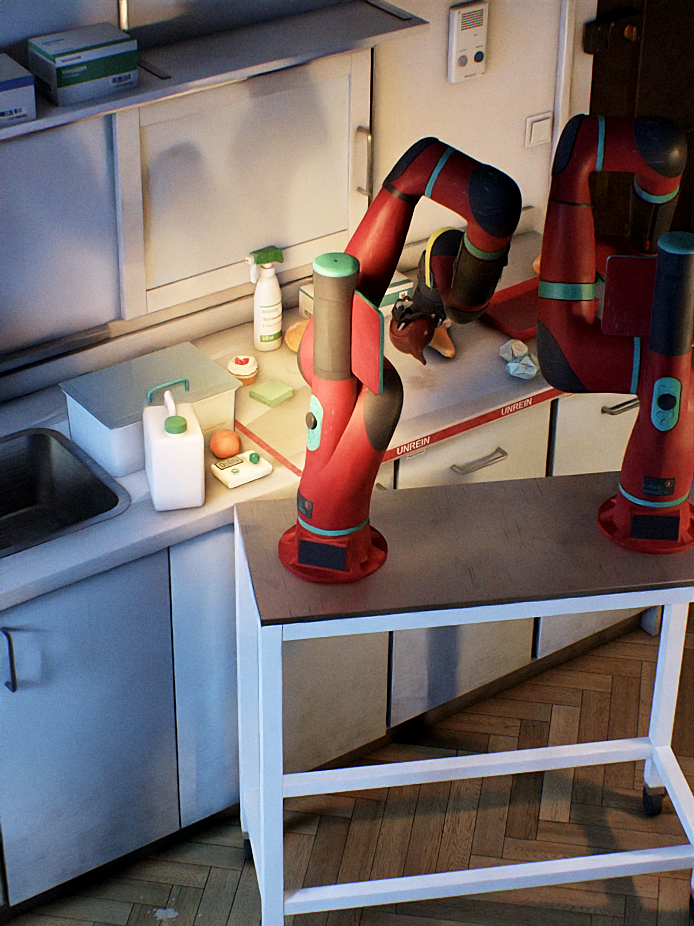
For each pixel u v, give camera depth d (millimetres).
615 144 3759
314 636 3737
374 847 4522
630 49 5063
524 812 4623
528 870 4165
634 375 3817
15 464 4265
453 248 4114
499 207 3701
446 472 4404
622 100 5124
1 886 4158
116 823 4278
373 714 4624
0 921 4304
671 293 3664
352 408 3683
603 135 3759
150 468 4001
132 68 3999
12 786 4050
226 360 4531
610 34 4929
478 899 4386
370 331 3533
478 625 4707
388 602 3744
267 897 4062
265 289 4488
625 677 5044
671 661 4375
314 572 3805
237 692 4320
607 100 5092
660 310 3693
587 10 4888
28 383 4387
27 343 4366
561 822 4596
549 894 4401
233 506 4041
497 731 4865
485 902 4379
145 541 3942
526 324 4684
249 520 3967
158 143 4315
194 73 4093
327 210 4681
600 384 3838
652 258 3694
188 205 4436
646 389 3792
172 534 3977
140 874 4440
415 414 4342
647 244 4044
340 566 3800
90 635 3994
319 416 3681
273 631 3713
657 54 5133
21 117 3868
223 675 4271
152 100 4020
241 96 4378
